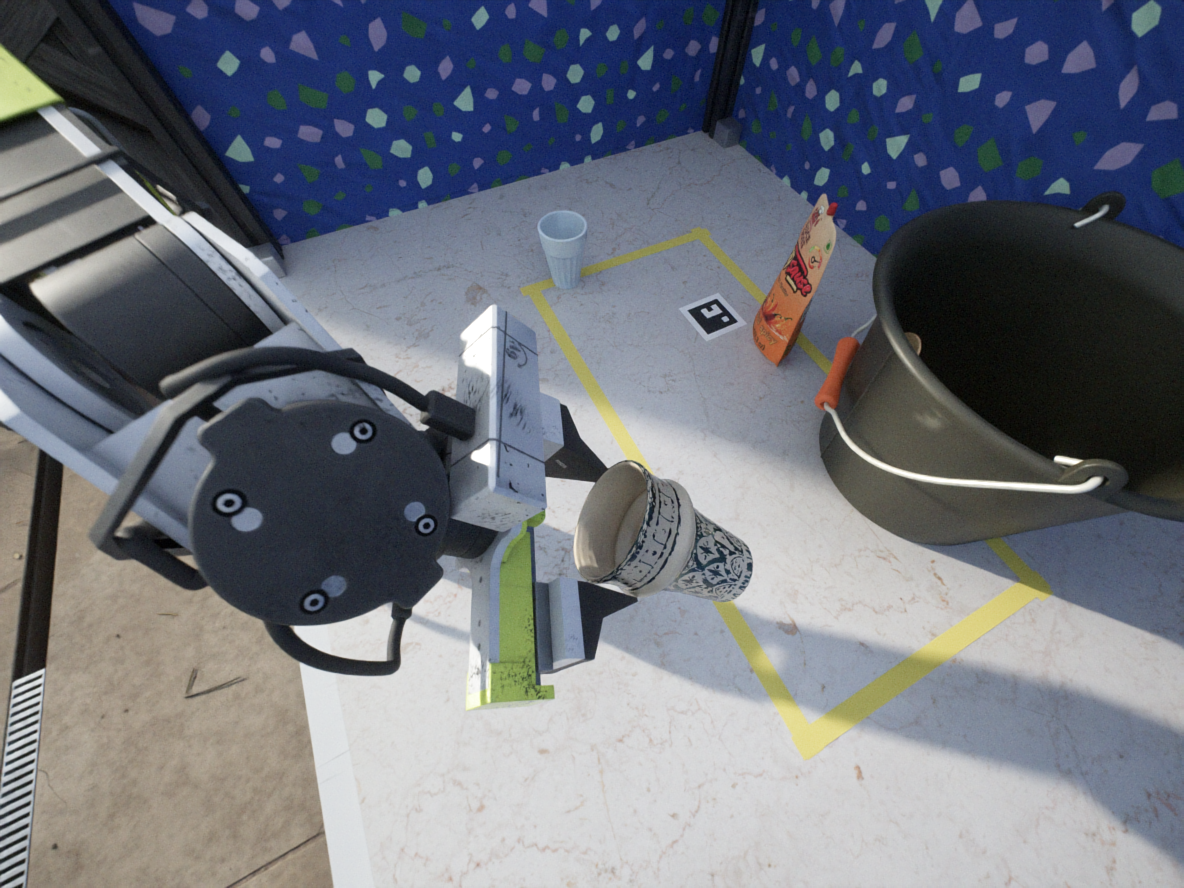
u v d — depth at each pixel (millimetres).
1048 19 467
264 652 1129
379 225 773
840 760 401
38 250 150
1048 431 496
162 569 117
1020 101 510
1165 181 439
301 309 140
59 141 172
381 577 131
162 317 142
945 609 466
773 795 389
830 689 429
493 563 214
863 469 465
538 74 719
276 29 552
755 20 769
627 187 834
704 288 701
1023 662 442
